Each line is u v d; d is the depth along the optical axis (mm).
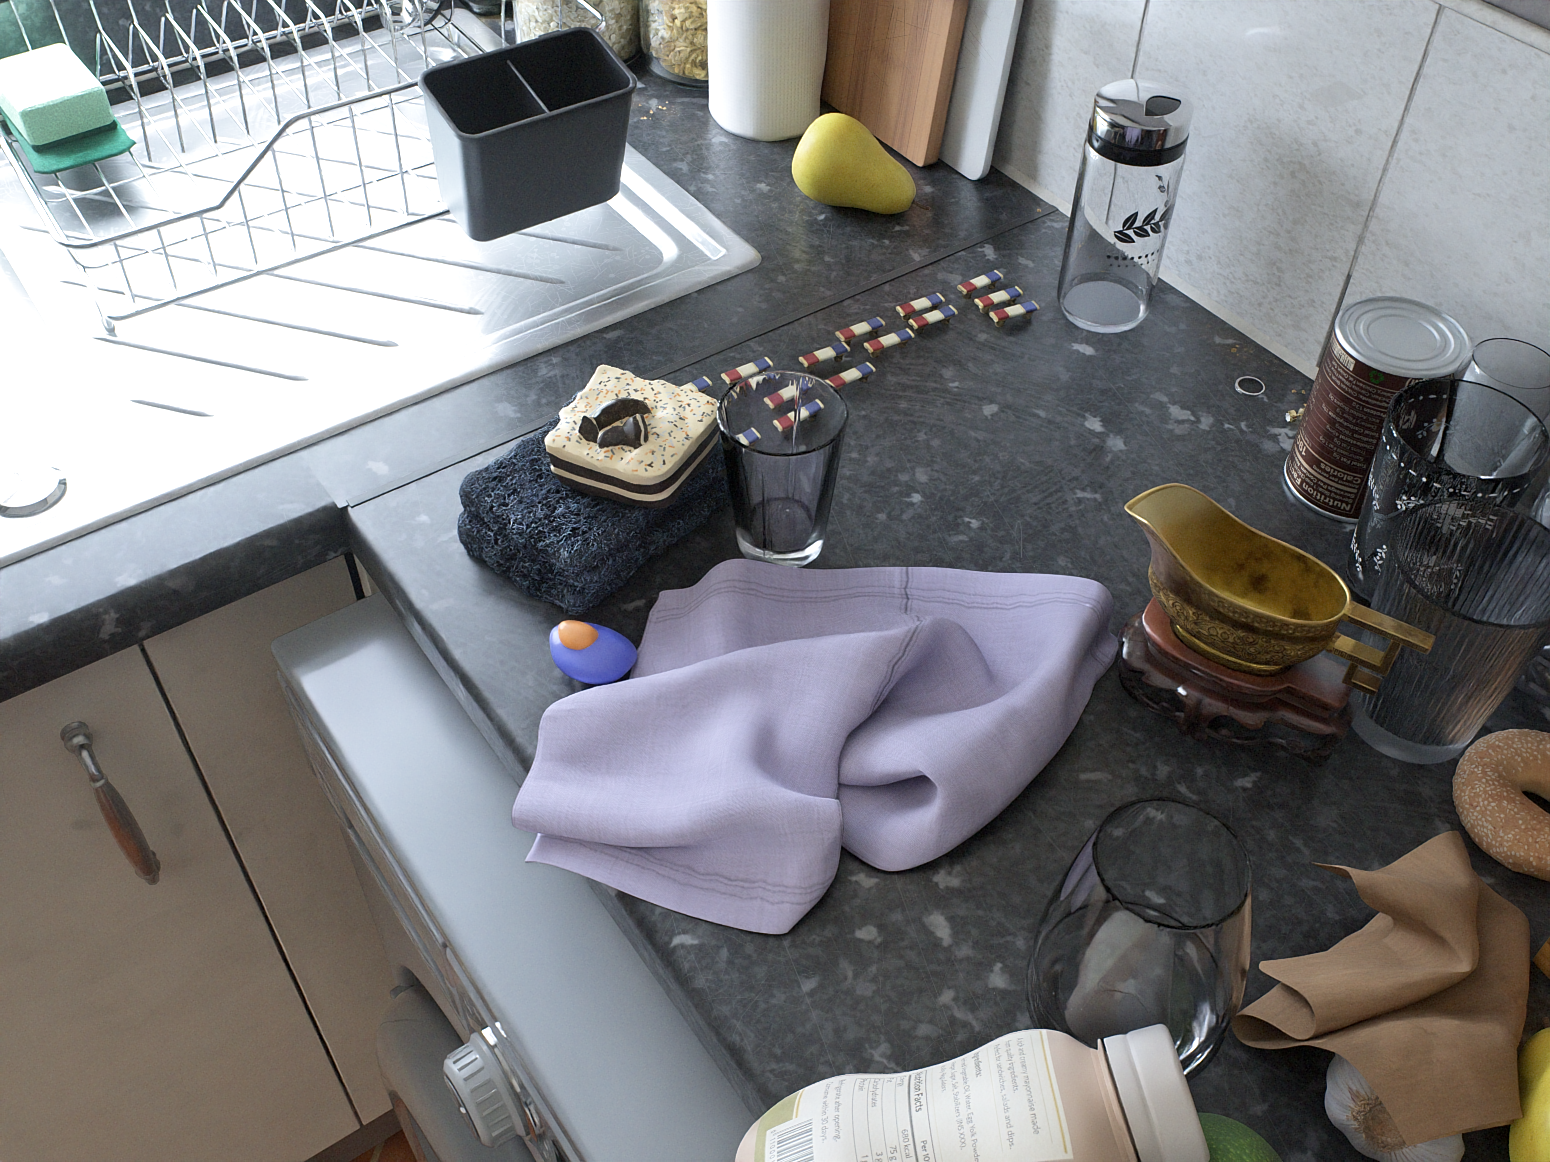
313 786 1075
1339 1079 615
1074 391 984
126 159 1193
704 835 713
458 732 867
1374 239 911
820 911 712
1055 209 1132
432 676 896
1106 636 826
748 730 745
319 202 1152
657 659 815
